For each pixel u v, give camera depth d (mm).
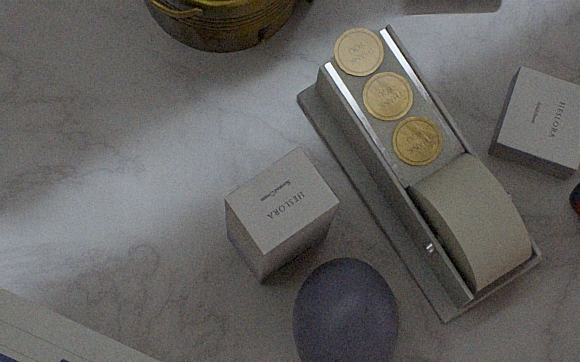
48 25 783
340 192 768
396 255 761
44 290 750
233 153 771
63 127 770
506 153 762
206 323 750
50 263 754
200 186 766
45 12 784
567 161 747
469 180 695
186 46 783
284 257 711
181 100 776
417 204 722
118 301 751
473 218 686
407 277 759
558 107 754
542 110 753
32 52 779
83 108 773
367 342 696
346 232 763
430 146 722
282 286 756
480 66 787
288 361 747
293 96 779
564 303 759
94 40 782
